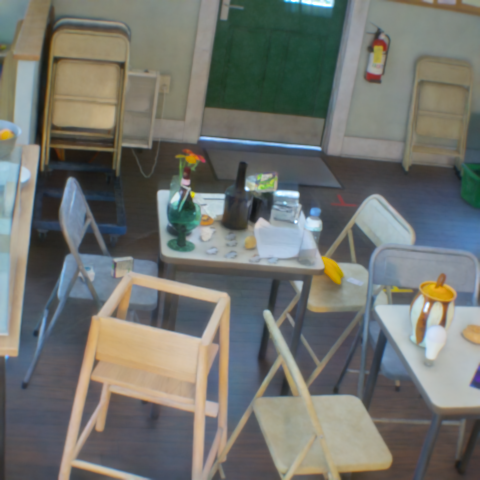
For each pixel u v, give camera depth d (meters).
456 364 2.803
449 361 2.814
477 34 6.467
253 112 6.570
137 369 2.862
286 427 2.885
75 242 3.345
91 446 3.308
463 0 6.320
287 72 6.485
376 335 3.509
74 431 2.851
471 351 2.890
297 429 2.884
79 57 5.184
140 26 6.058
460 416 2.656
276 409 2.968
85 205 3.698
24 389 3.557
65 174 5.622
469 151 6.861
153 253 4.823
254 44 6.354
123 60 5.238
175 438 3.434
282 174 6.160
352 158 6.711
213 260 3.213
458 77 6.502
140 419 3.508
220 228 3.463
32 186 3.233
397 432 3.676
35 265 4.503
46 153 5.194
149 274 3.685
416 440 3.641
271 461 3.393
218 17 6.219
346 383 3.962
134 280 3.021
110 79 5.245
